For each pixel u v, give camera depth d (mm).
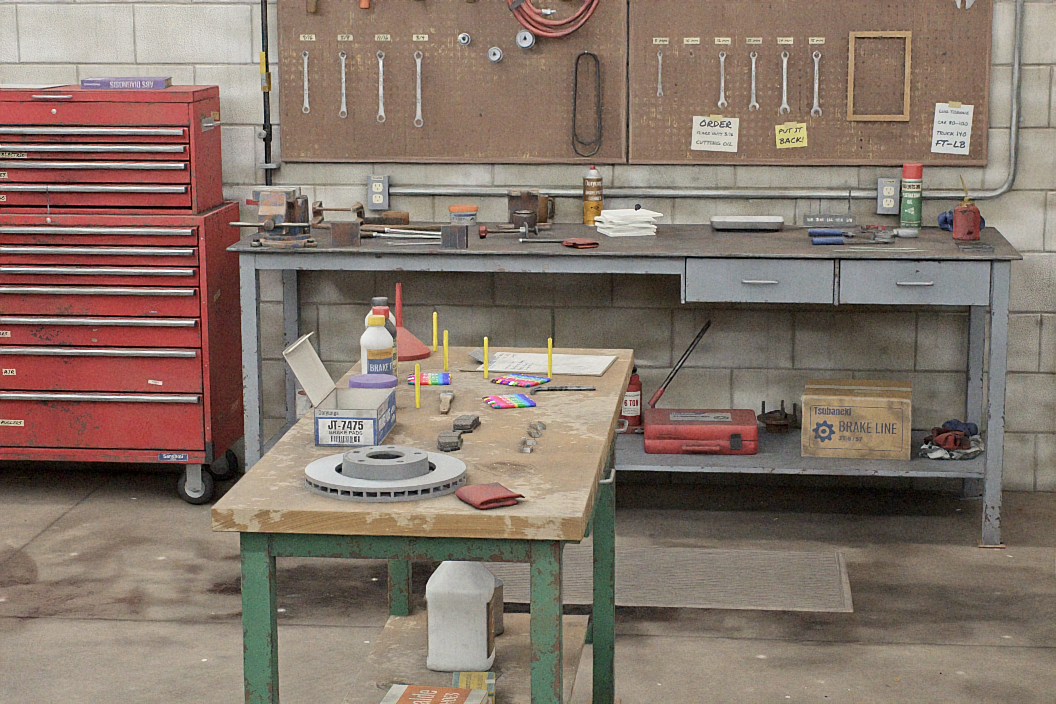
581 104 6885
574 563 6144
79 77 7073
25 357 6756
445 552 3451
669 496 6943
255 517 3438
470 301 7071
